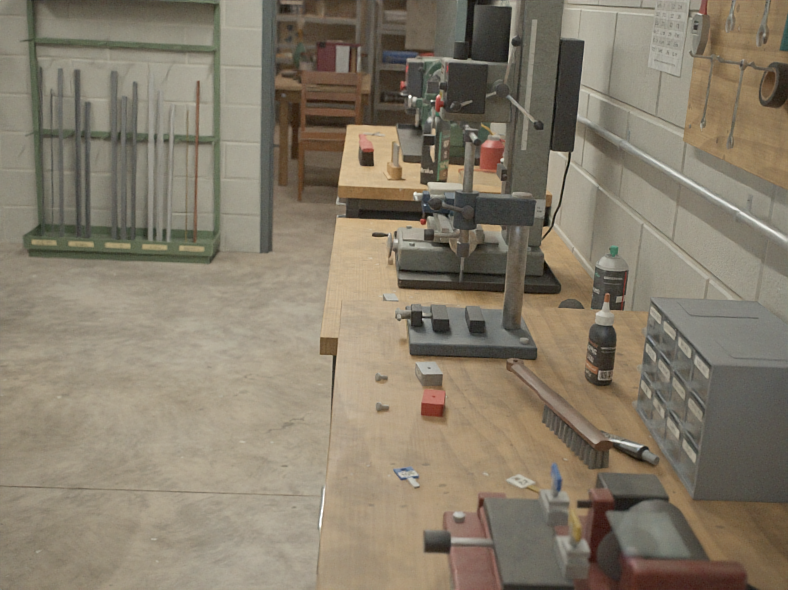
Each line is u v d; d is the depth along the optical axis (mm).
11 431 3269
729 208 1456
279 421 3449
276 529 2760
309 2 10846
